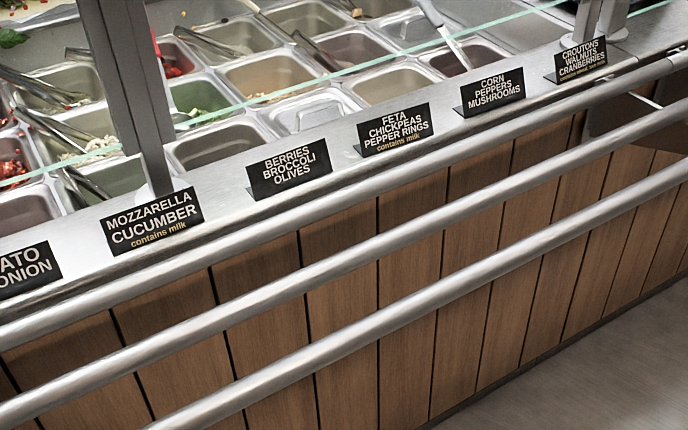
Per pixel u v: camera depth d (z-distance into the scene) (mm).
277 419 1071
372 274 991
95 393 824
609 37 1085
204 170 855
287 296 678
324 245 898
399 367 1186
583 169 1144
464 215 764
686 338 1688
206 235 774
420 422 1355
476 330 1263
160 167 774
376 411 1231
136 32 674
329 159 839
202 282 816
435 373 1271
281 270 880
